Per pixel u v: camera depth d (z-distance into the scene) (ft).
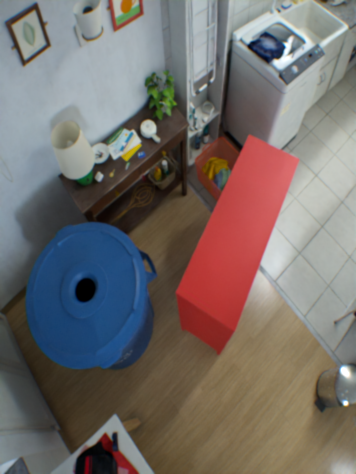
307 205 8.947
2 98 4.468
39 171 6.052
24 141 5.355
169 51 6.549
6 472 4.326
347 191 9.092
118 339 4.955
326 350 7.438
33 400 6.391
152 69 6.560
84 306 5.122
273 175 5.854
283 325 7.712
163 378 7.336
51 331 5.026
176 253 8.505
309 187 9.170
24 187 6.007
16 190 5.894
